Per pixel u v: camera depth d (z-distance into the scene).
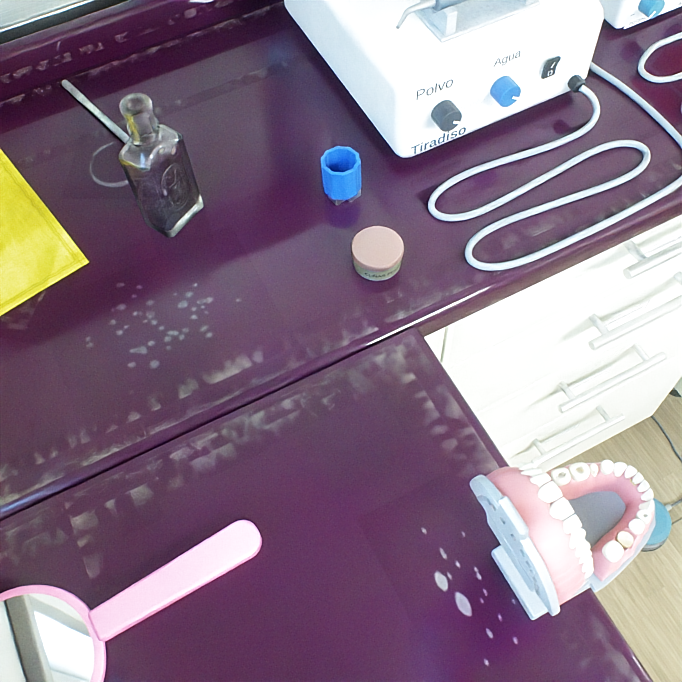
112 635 0.494
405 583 0.510
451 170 0.694
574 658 0.482
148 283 0.644
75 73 0.782
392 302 0.624
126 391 0.593
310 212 0.676
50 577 0.522
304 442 0.565
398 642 0.492
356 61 0.672
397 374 0.590
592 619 0.494
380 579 0.512
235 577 0.517
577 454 1.425
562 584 0.335
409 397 0.580
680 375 1.312
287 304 0.627
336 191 0.663
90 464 0.563
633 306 0.909
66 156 0.723
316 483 0.548
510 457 1.203
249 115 0.741
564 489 0.414
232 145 0.721
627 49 0.766
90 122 0.745
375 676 0.482
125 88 0.767
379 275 0.627
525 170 0.690
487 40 0.633
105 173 0.710
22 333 0.624
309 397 0.583
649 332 1.025
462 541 0.523
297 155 0.711
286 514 0.538
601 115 0.721
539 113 0.726
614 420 1.192
